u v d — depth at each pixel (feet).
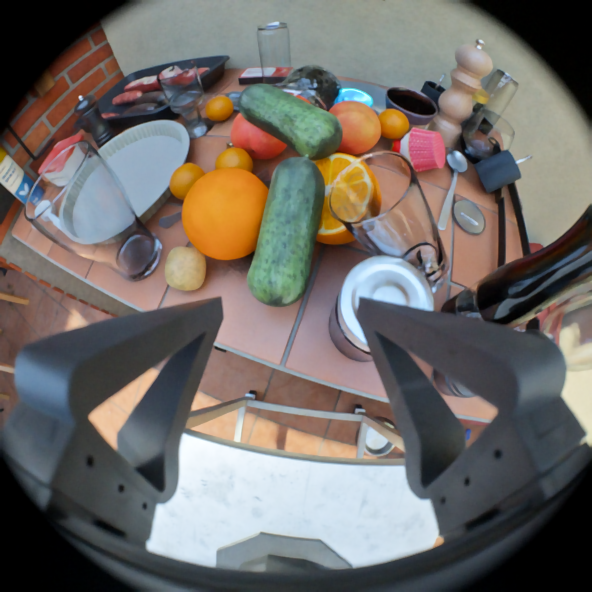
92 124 1.071
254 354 0.867
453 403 0.784
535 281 0.421
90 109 0.962
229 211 0.713
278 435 3.262
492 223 1.021
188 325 0.234
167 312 0.221
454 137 1.096
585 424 1.244
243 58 1.477
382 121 1.002
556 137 0.985
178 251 0.833
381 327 0.272
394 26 0.929
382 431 1.945
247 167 0.999
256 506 0.875
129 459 0.168
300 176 0.675
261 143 0.954
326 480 0.915
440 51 0.971
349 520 0.840
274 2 0.932
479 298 0.630
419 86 1.321
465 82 0.760
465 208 1.023
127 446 0.172
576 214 1.407
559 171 1.212
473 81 0.737
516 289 0.482
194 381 0.247
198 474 0.922
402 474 0.904
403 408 0.219
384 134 1.056
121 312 3.188
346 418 2.723
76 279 2.224
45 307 3.942
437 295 0.914
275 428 3.296
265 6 0.971
